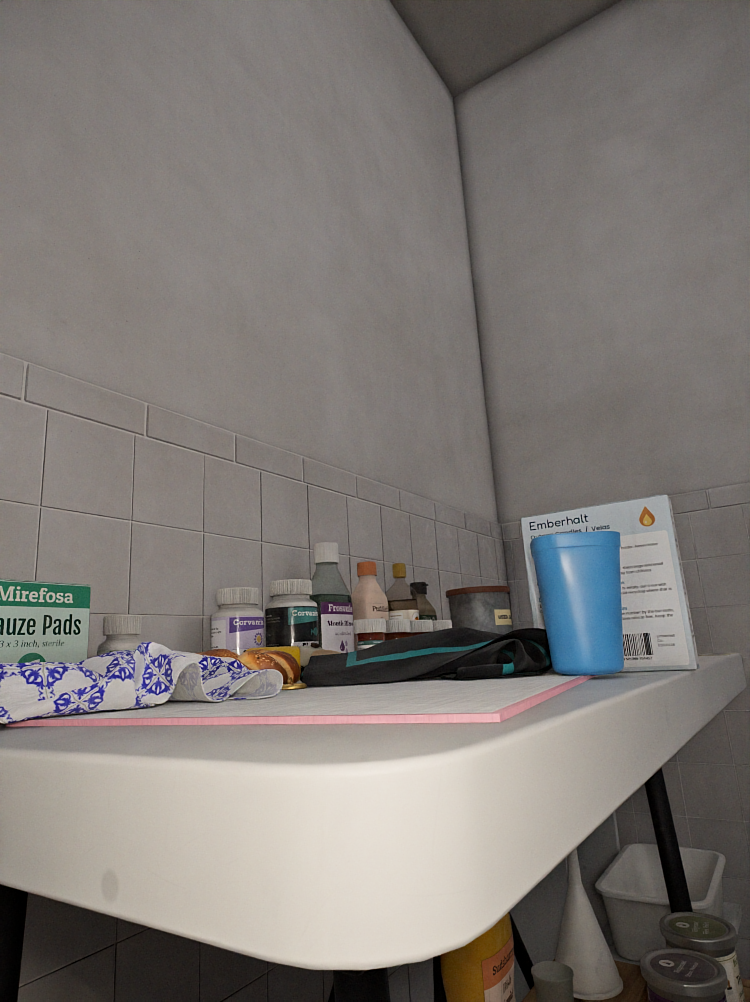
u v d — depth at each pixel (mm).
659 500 520
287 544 973
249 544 905
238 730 245
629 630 514
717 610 1403
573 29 1876
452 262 1803
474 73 2004
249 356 994
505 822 177
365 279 1355
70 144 785
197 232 947
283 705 322
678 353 1552
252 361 998
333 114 1370
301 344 1117
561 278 1761
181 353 876
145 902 176
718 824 1335
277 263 1101
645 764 319
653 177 1662
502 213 1906
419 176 1714
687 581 1446
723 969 564
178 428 834
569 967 684
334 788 153
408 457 1371
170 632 765
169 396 844
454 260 1819
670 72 1685
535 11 1819
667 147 1655
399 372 1408
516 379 1786
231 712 296
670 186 1633
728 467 1447
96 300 775
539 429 1722
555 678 428
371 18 1637
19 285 695
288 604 806
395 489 1283
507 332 1828
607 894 1061
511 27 1862
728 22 1621
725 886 1310
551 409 1712
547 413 1717
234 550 878
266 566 926
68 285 746
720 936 630
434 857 154
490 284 1888
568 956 690
